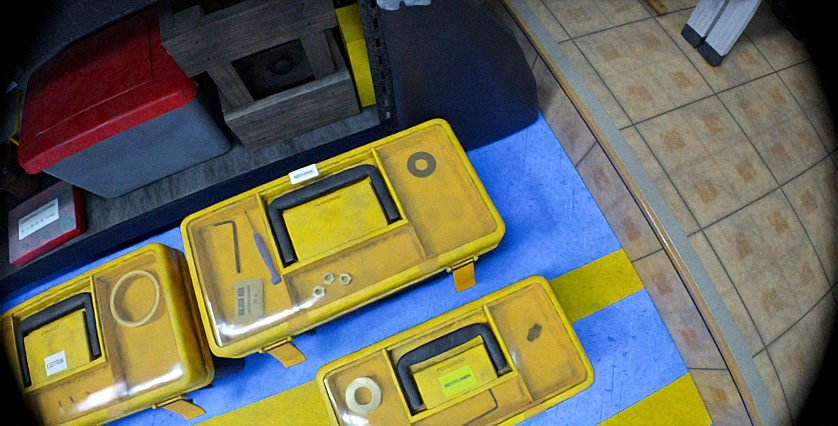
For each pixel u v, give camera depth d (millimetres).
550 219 824
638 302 762
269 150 752
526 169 864
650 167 709
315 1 501
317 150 767
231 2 712
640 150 722
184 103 564
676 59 800
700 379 682
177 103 557
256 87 780
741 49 817
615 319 752
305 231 575
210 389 714
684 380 707
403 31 485
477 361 553
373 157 639
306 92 660
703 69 792
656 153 719
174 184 731
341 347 741
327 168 613
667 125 741
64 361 509
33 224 671
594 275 782
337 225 578
